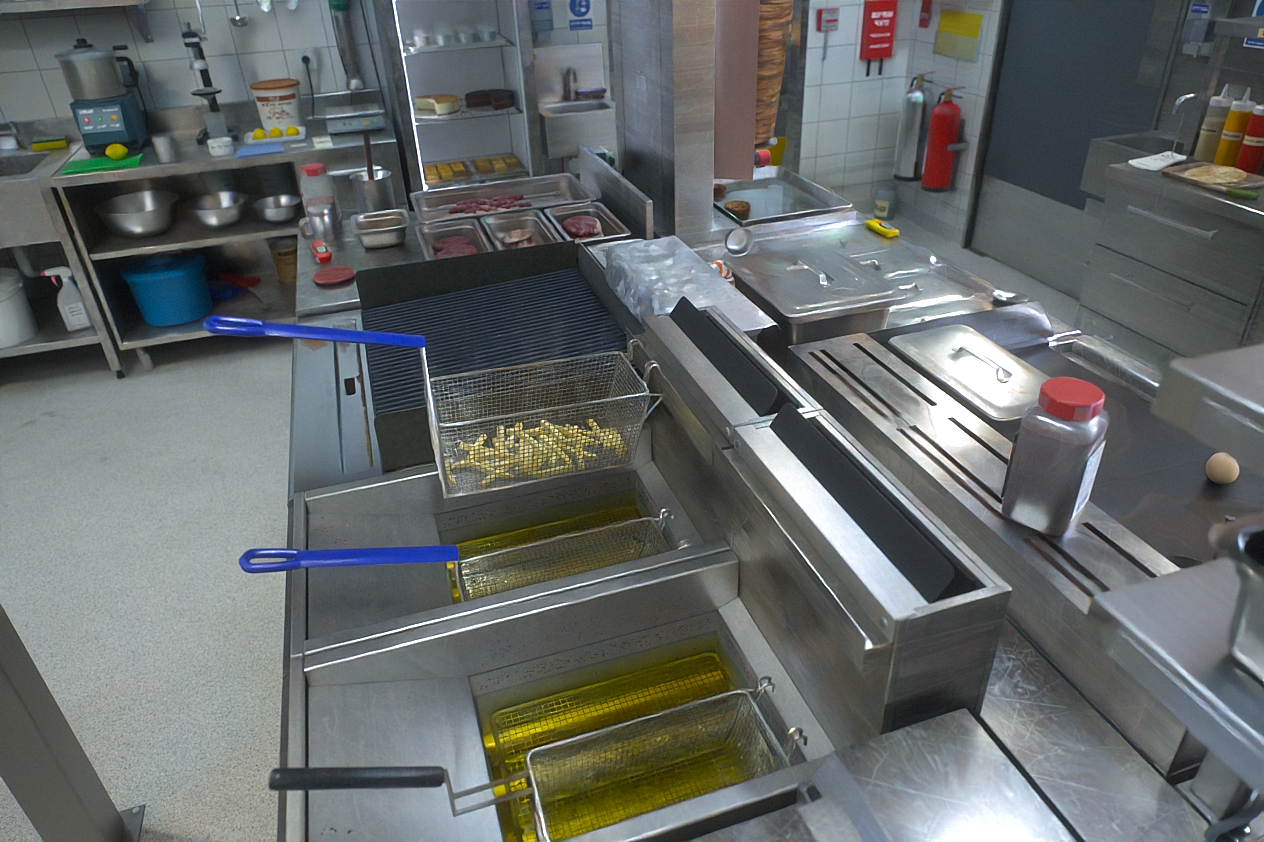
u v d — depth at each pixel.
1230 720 0.586
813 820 0.847
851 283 1.714
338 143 3.608
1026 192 4.289
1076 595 1.016
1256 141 2.716
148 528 2.849
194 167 3.431
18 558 2.739
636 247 1.984
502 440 1.430
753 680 1.189
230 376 3.776
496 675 1.208
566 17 4.250
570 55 4.331
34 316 3.873
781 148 5.662
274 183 4.172
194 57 3.579
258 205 3.773
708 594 1.264
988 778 0.849
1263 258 2.485
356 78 4.012
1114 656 0.678
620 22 2.462
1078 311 3.190
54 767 1.664
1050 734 0.970
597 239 2.269
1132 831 0.867
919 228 5.099
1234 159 2.815
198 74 3.879
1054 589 1.032
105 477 3.122
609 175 2.529
